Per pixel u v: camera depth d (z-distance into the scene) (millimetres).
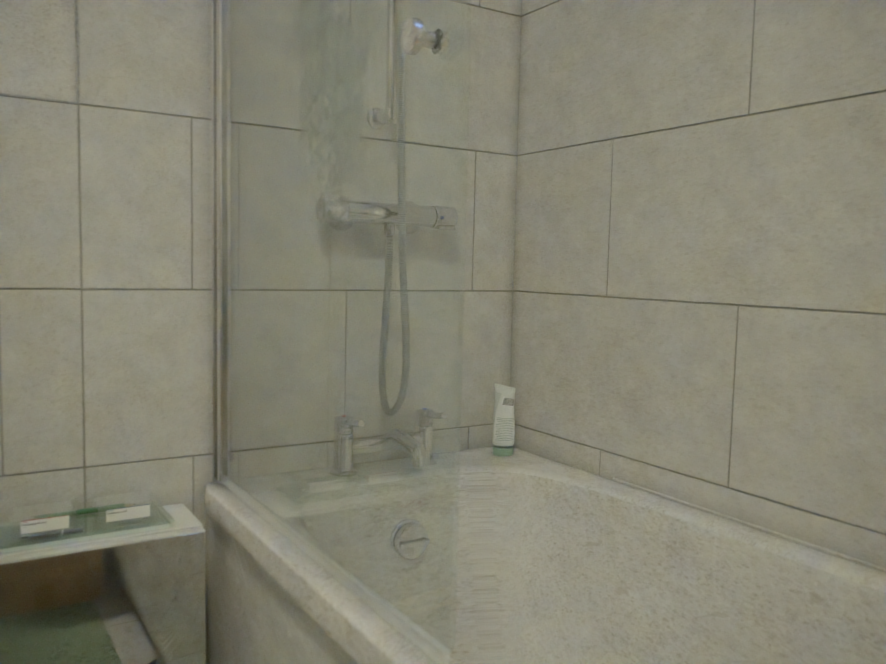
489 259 1728
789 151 1178
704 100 1308
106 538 1222
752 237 1237
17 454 1268
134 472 1367
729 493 1286
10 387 1254
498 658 1515
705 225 1313
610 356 1511
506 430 1670
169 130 1350
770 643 1148
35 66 1244
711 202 1301
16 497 1272
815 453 1155
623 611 1386
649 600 1341
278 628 1123
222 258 1367
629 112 1452
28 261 1253
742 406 1260
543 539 1528
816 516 1157
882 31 1057
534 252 1699
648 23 1408
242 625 1267
